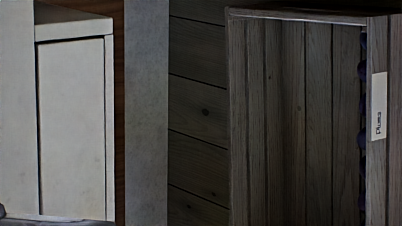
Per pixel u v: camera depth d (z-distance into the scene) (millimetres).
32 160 840
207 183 1703
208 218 1716
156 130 1757
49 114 839
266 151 1500
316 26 1422
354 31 1365
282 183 1529
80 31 844
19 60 810
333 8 1328
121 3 1645
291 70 1479
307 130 1471
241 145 1459
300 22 1447
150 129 1747
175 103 1743
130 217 1760
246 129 1471
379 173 1243
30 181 843
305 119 1474
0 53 797
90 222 148
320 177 1464
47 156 847
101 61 863
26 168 838
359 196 1367
